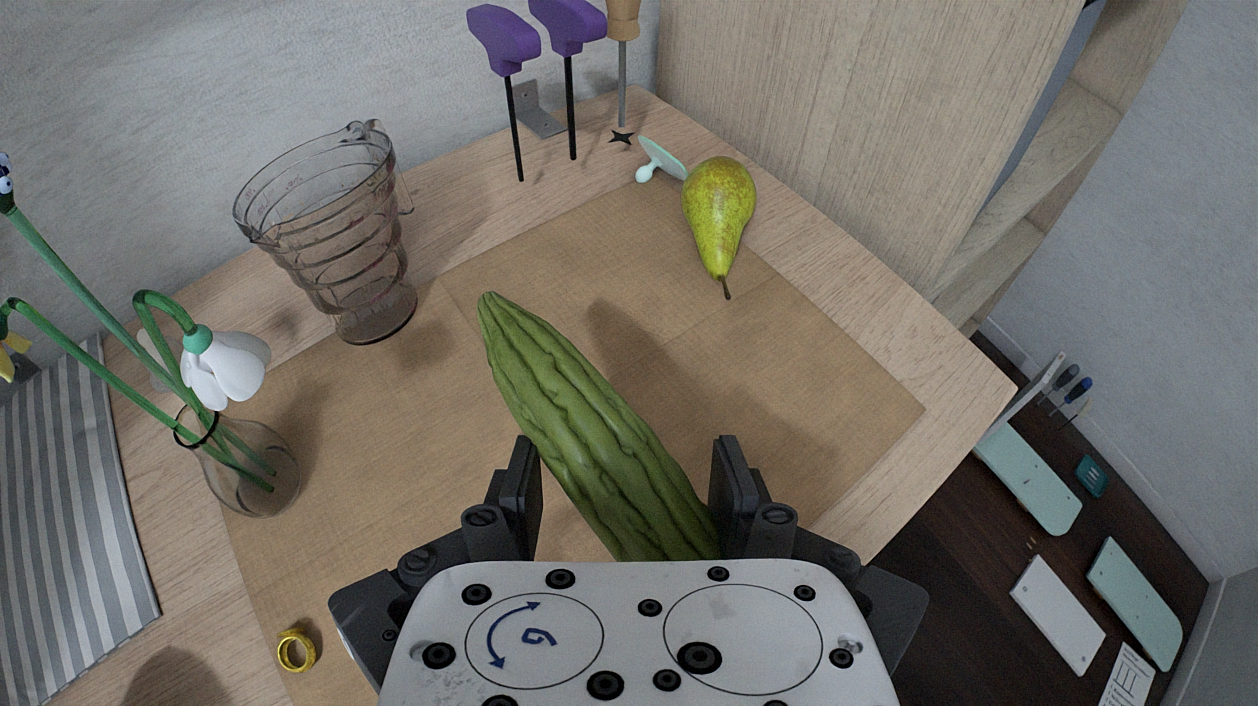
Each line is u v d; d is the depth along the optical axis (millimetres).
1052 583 997
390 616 121
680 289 390
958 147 328
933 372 352
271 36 332
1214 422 853
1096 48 745
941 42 294
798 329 369
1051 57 236
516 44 297
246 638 250
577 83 548
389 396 340
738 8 427
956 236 367
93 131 282
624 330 369
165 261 393
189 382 175
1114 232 952
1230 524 857
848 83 380
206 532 285
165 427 327
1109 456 1169
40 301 323
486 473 311
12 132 235
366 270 311
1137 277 940
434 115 477
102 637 233
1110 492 1129
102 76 263
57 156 272
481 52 457
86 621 237
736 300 384
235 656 244
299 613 259
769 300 384
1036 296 1230
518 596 107
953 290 952
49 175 275
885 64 342
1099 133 696
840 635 94
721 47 473
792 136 463
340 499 300
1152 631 868
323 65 376
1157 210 831
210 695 228
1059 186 977
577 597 106
